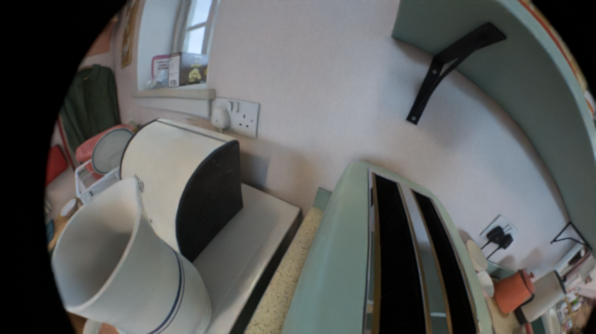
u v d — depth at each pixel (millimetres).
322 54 207
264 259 267
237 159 253
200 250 222
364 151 302
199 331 113
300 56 215
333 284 73
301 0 137
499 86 106
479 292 87
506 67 64
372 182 168
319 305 64
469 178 261
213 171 203
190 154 186
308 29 178
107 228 55
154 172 167
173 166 173
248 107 288
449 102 197
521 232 268
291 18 165
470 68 123
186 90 258
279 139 331
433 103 209
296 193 411
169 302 75
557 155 82
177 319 79
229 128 330
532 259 296
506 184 229
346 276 79
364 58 197
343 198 132
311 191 395
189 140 203
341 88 240
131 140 178
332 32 177
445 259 128
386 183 197
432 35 104
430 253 109
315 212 387
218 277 210
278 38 195
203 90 256
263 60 227
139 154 171
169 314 71
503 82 91
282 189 416
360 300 70
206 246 238
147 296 53
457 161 252
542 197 188
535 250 272
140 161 169
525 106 89
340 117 274
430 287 83
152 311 55
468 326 67
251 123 311
